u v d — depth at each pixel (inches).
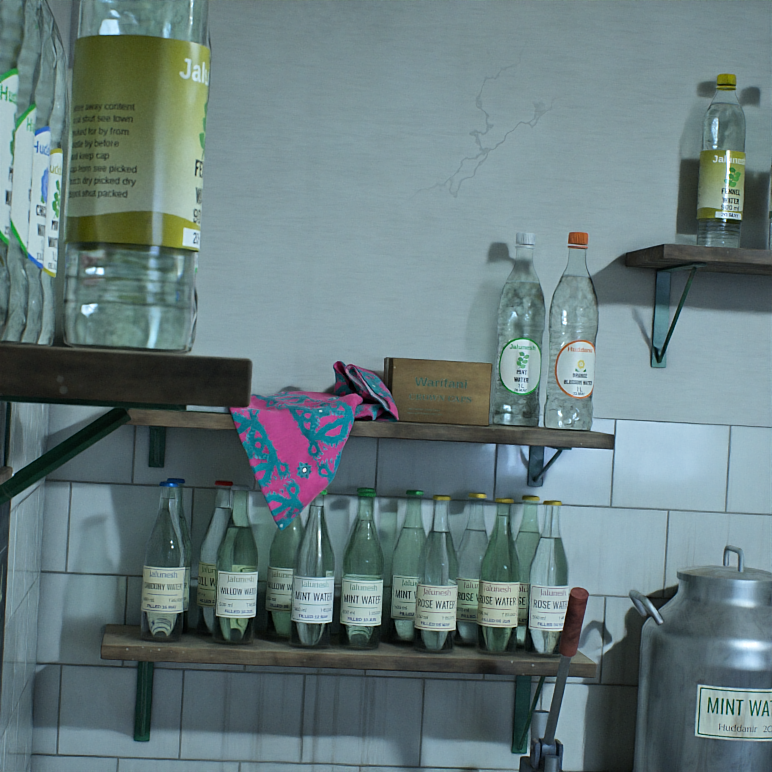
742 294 123.05
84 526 118.46
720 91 122.67
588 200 121.79
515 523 121.59
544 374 121.64
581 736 122.31
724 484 123.13
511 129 121.14
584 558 122.14
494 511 121.42
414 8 120.30
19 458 97.05
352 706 120.57
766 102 123.04
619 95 121.91
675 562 122.83
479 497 118.27
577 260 121.77
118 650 110.21
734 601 113.66
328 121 119.79
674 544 122.81
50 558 118.25
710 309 122.83
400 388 113.46
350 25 119.85
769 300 123.27
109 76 38.95
